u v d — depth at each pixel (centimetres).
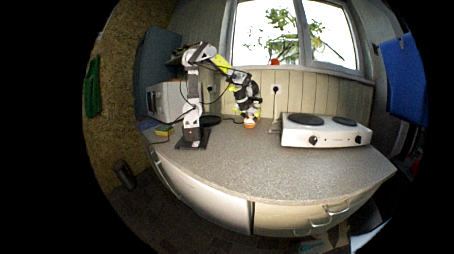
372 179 9.3
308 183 17.6
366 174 12.3
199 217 45.2
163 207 36.3
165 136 34.5
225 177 20.5
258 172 23.0
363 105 51.4
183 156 25.1
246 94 48.0
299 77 63.3
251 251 19.2
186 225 30.6
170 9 69.5
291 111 69.2
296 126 35.9
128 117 57.1
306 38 63.5
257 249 21.4
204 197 25.0
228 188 17.2
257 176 21.6
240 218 23.6
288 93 67.8
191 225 33.0
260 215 22.3
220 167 23.8
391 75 22.0
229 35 80.5
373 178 9.3
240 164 25.9
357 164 17.9
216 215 29.7
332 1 41.8
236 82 39.9
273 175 21.8
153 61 55.7
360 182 11.2
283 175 21.5
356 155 22.1
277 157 29.3
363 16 26.8
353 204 12.9
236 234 36.1
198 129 34.3
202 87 83.9
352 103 54.8
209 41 73.9
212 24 69.7
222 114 79.3
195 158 25.6
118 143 34.8
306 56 67.2
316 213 16.9
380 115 42.8
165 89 43.6
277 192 16.5
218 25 68.7
